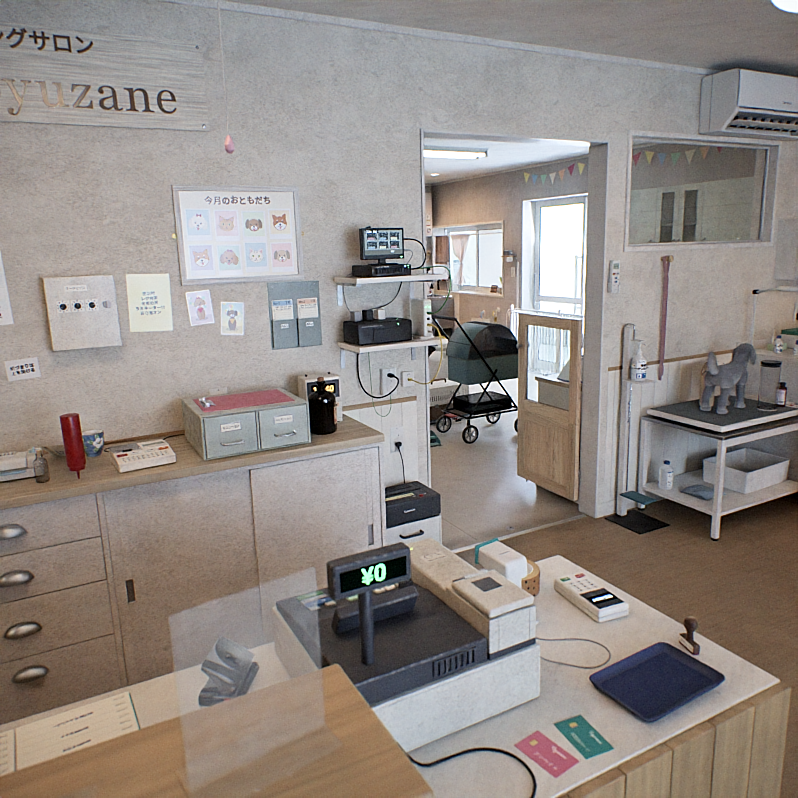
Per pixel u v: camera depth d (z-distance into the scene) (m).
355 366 2.926
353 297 2.865
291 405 2.359
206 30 2.412
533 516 3.854
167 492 2.208
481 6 2.552
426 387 3.110
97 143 2.312
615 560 3.292
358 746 0.733
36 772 0.710
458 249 9.310
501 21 2.730
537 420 4.086
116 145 2.340
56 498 2.017
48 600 2.071
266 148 2.584
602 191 3.438
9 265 2.252
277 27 2.526
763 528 3.602
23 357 2.319
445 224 9.464
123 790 0.682
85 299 2.309
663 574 3.140
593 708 1.134
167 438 2.548
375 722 0.769
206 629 2.356
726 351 4.089
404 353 3.031
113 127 2.326
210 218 2.525
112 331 2.368
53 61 2.199
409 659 1.037
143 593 2.229
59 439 2.418
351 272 2.840
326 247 2.769
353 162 2.760
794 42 3.154
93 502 2.083
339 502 2.501
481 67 2.963
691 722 1.094
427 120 2.884
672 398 3.934
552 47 3.106
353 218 2.802
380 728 0.759
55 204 2.284
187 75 2.396
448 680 1.056
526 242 8.054
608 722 1.100
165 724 0.776
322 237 2.753
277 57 2.545
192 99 2.417
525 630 1.125
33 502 1.989
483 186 8.569
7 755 1.058
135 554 2.194
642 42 3.079
